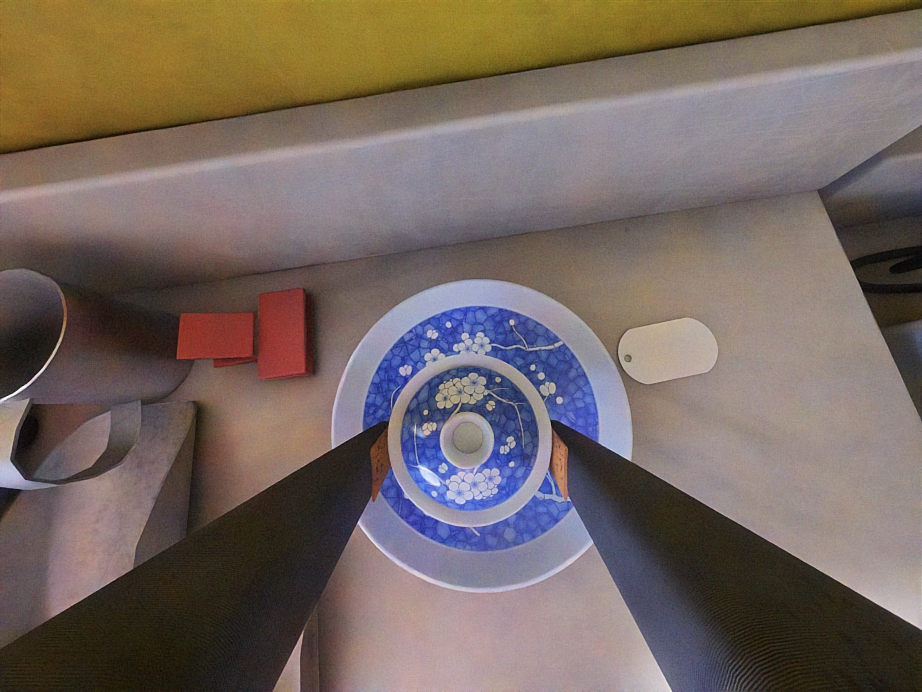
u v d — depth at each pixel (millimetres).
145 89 104
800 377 160
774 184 169
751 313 168
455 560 141
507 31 102
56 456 153
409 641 142
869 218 229
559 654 139
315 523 70
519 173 134
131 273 167
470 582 133
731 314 168
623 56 111
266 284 185
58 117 108
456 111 109
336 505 79
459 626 143
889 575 139
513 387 124
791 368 161
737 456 153
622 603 142
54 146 114
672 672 52
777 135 133
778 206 181
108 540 157
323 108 112
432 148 115
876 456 150
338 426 149
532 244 183
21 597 137
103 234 135
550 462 124
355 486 91
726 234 179
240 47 96
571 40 107
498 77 111
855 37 108
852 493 147
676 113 115
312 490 78
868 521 144
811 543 143
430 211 151
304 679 122
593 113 110
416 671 140
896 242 234
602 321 171
